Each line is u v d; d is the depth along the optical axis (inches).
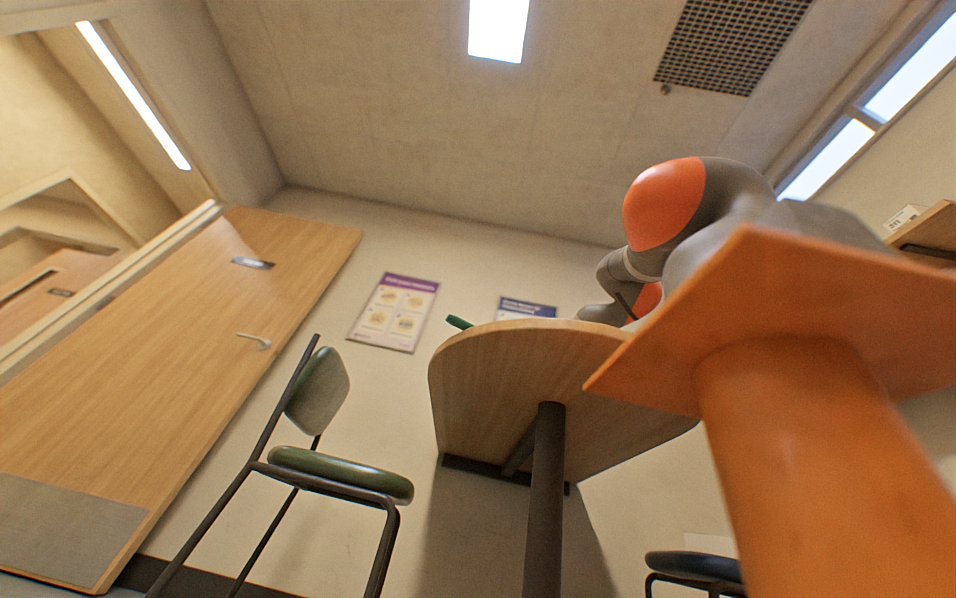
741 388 12.38
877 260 9.43
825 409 10.46
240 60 83.01
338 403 47.24
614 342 21.89
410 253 95.41
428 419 64.54
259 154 98.71
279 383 66.30
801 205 13.73
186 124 76.49
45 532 42.79
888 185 51.71
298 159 103.33
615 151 82.23
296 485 37.79
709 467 63.86
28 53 83.79
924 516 8.34
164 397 55.37
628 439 35.73
